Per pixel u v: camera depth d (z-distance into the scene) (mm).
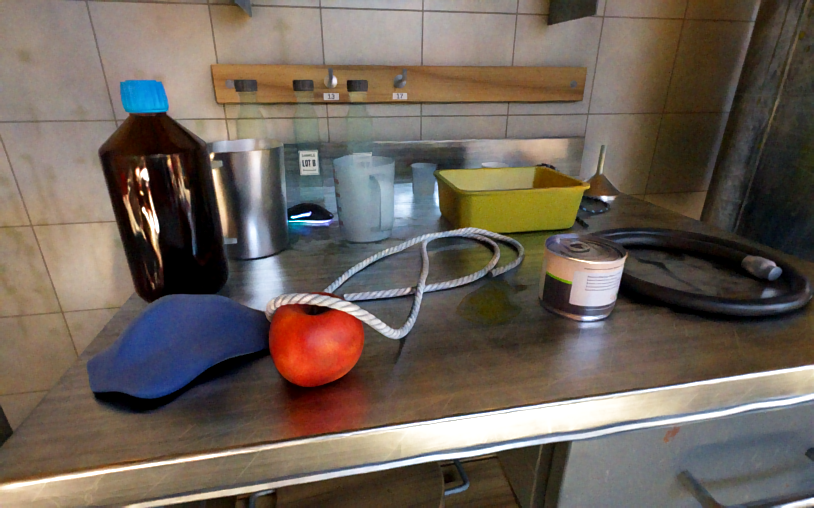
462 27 864
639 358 352
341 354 302
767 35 737
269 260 539
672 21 941
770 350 363
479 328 394
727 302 408
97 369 320
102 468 253
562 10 834
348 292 459
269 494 748
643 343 372
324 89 842
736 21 970
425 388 317
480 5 855
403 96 875
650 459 346
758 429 359
